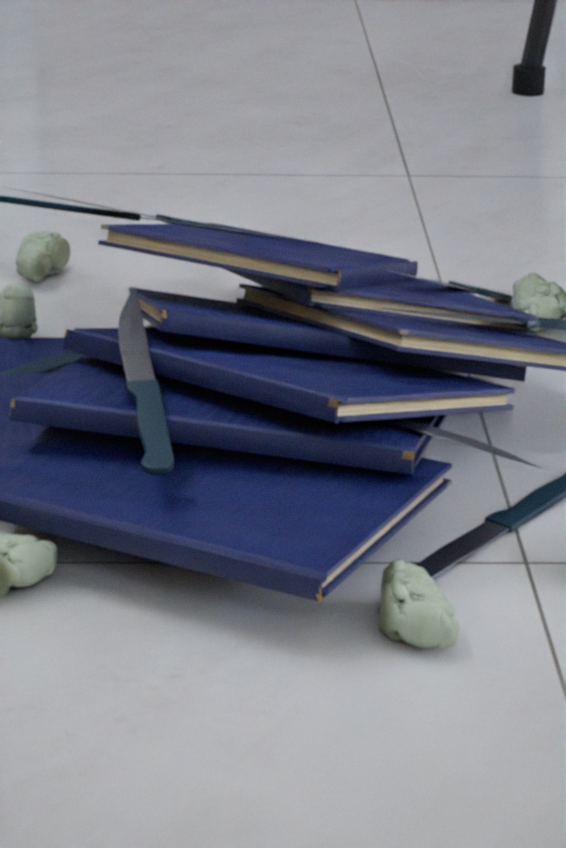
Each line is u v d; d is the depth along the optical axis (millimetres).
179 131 1558
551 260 1296
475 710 799
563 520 954
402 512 888
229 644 843
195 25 1892
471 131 1573
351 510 876
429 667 828
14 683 811
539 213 1386
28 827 722
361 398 897
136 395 927
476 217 1375
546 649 843
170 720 788
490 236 1338
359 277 1042
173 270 1266
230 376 931
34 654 832
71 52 1786
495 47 1832
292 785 749
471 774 757
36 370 1055
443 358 1011
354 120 1596
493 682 818
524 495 978
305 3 1989
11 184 1425
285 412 946
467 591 888
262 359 981
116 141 1530
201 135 1549
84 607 869
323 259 1055
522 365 983
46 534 931
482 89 1693
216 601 876
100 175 1449
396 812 734
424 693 810
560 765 764
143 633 850
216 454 932
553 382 1110
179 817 729
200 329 983
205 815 730
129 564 906
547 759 768
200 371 945
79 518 871
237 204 1392
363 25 1904
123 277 1253
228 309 1051
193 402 951
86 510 878
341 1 2000
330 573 825
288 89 1681
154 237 1027
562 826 728
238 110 1618
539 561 916
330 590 828
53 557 878
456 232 1345
